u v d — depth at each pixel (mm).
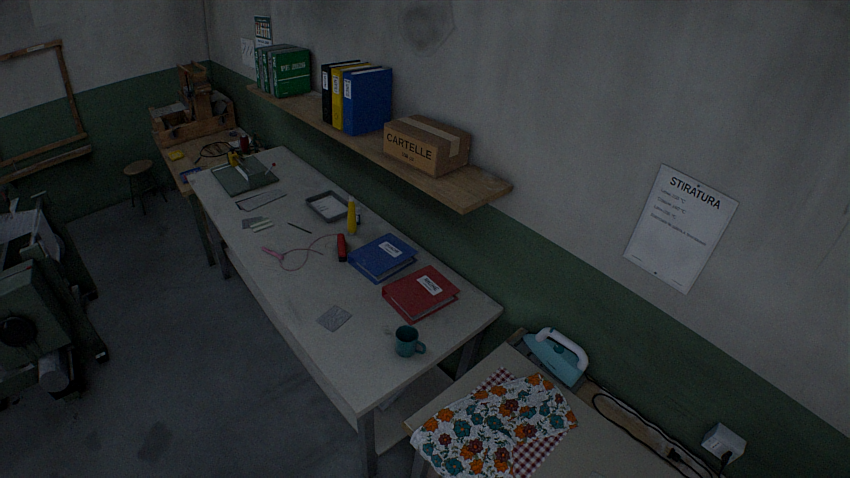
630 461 1015
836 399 622
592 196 1078
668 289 971
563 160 1111
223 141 3101
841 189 539
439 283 1572
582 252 1174
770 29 552
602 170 1021
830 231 580
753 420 830
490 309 1537
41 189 2895
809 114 551
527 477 995
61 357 1677
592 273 1169
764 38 569
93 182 3283
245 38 2621
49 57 2441
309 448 1838
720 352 882
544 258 1306
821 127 539
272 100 1948
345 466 1776
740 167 715
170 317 2448
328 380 1235
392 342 1378
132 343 2217
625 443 1070
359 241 1845
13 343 1365
